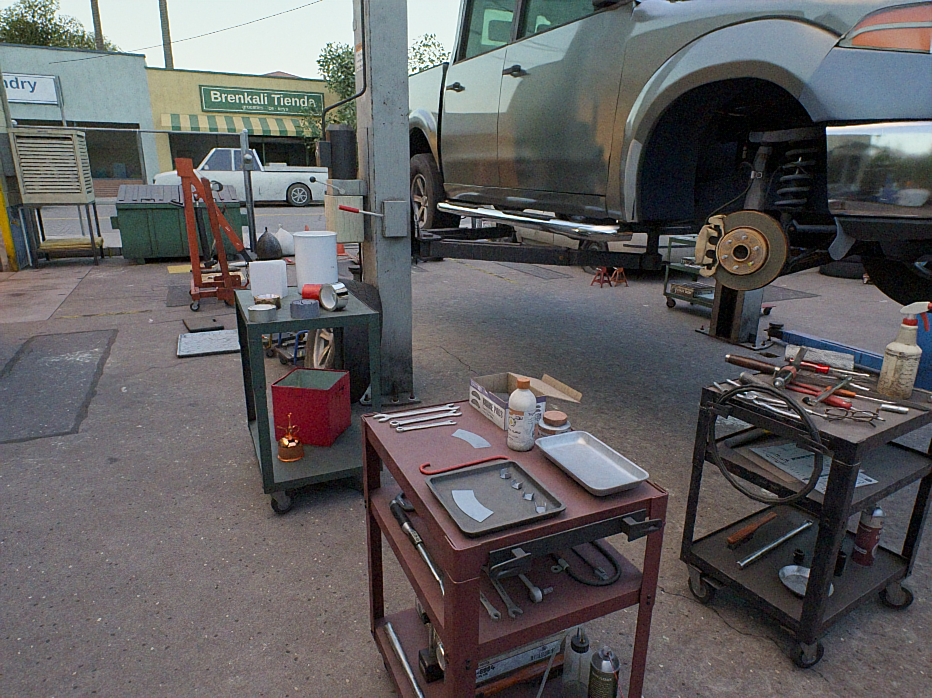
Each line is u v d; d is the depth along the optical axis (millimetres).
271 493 2449
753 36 1926
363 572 2161
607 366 4453
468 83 3909
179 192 8881
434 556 1317
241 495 2648
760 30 1906
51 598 2008
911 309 1758
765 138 2227
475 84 3815
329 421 2700
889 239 1775
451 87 4046
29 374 4099
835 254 1851
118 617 1929
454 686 1080
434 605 1170
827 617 1741
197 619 1926
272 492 2428
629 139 2490
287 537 2356
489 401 1505
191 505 2565
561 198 3111
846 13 1705
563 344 4990
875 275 3045
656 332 5402
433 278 7826
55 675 1709
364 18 3203
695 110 2470
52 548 2267
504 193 3665
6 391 3792
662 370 4383
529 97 3223
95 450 3039
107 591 2045
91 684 1681
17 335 5002
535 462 1301
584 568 1285
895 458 1890
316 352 3730
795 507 2305
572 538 1088
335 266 2764
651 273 8459
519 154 3380
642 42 2424
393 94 3300
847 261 8269
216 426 3337
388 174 3409
